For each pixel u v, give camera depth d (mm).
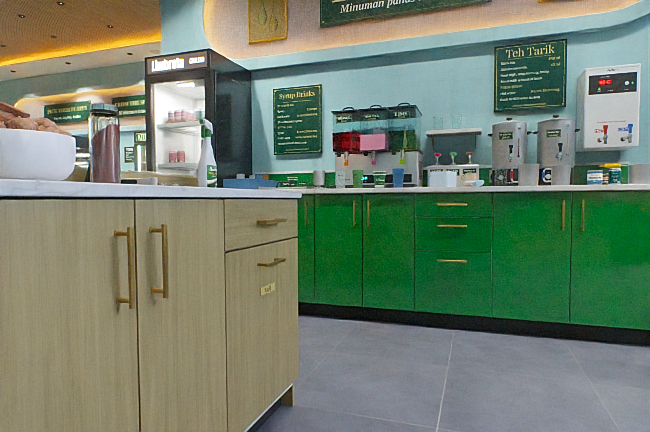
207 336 1106
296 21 3595
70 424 733
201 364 1083
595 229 2367
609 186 2319
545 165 2785
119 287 831
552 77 2965
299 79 3613
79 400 750
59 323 712
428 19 3242
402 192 2712
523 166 2520
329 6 3468
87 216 761
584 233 2386
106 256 801
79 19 6464
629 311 2331
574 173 2950
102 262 793
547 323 2531
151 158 3375
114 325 821
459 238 2609
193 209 1046
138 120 8296
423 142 3297
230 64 3420
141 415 890
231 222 1208
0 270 623
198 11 3842
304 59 3527
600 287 2372
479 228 2568
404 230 2717
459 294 2623
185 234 1018
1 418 626
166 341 959
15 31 6908
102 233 792
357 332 2626
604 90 2685
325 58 3467
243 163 3625
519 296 2511
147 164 3389
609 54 2869
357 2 3390
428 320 2761
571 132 2736
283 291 1539
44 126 740
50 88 9028
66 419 726
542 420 1574
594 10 2883
